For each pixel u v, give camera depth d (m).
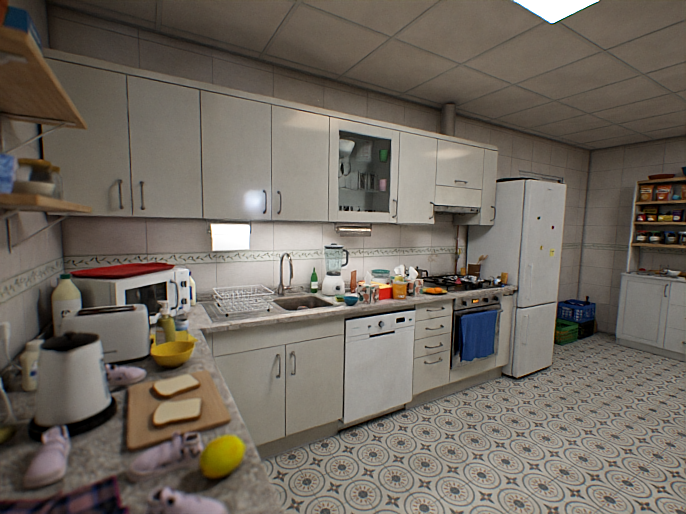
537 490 1.805
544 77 2.434
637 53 2.079
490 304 2.912
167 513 0.560
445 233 3.335
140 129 1.680
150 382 1.052
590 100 2.852
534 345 3.153
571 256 4.660
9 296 1.122
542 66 2.268
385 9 1.701
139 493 0.643
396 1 1.639
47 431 0.745
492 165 3.103
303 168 2.147
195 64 2.067
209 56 2.103
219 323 1.731
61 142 1.530
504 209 3.107
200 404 0.908
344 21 1.804
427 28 1.857
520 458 2.052
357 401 2.230
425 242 3.206
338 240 2.709
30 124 1.391
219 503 0.596
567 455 2.087
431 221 2.771
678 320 3.619
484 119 3.408
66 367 0.803
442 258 3.346
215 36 1.977
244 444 0.732
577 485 1.845
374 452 2.082
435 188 2.762
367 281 2.263
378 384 2.310
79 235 1.854
